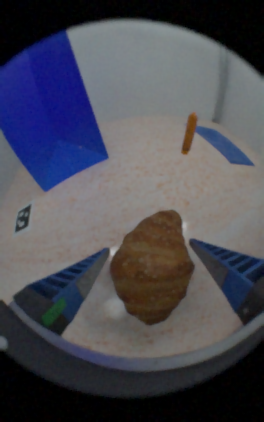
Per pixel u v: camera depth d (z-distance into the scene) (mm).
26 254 133
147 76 230
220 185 164
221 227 125
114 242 136
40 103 84
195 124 148
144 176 189
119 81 243
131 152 234
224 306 64
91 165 221
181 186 170
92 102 306
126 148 246
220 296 76
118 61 148
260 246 87
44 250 136
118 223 149
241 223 119
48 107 98
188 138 180
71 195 186
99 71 180
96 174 206
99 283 110
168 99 346
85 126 153
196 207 147
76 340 61
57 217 165
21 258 128
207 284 91
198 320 66
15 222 173
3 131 60
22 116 74
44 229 156
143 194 169
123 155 230
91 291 105
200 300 82
